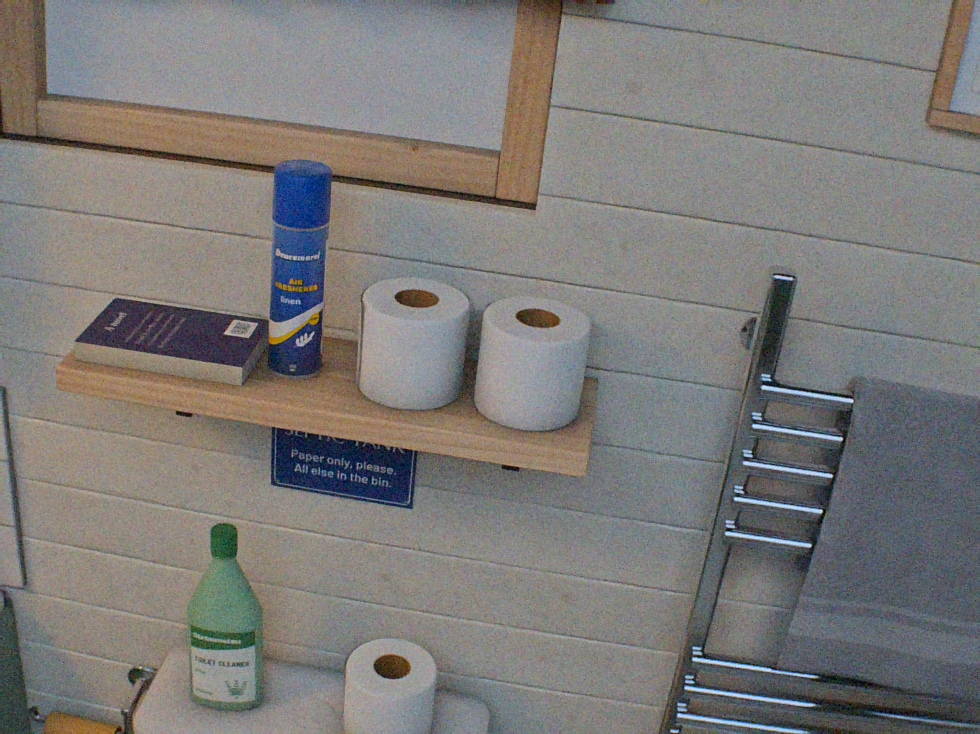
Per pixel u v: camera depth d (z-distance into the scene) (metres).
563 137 1.171
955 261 1.174
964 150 1.121
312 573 1.454
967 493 1.153
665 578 1.389
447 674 1.500
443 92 1.225
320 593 1.467
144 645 1.549
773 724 1.353
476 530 1.393
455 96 1.225
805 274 1.201
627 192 1.187
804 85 1.116
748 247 1.196
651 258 1.215
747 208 1.178
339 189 1.227
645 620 1.420
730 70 1.119
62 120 1.262
